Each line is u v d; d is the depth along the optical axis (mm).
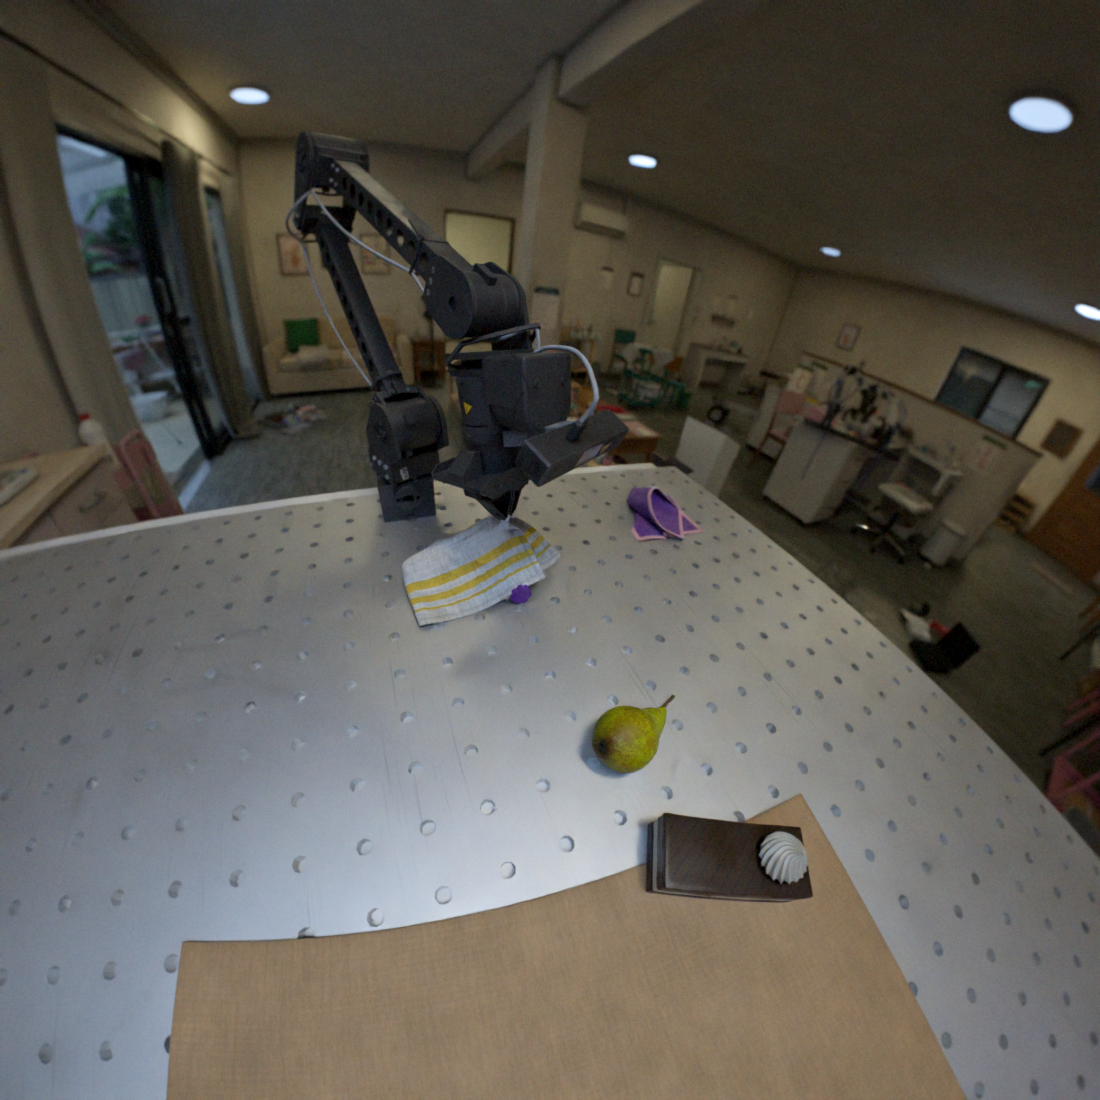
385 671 354
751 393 7320
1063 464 3065
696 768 313
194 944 152
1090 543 2876
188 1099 86
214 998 133
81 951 121
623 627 443
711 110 1791
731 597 512
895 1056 126
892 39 726
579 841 258
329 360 3574
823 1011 159
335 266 423
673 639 437
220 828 216
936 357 4301
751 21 928
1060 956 142
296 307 3679
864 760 323
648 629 445
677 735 338
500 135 2456
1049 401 3072
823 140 1715
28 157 516
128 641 316
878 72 940
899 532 2695
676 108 1873
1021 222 1446
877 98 1114
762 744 336
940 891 215
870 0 599
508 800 277
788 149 2003
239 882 200
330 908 196
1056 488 3191
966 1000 143
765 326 6574
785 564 599
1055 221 1207
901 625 1878
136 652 312
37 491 588
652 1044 152
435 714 327
